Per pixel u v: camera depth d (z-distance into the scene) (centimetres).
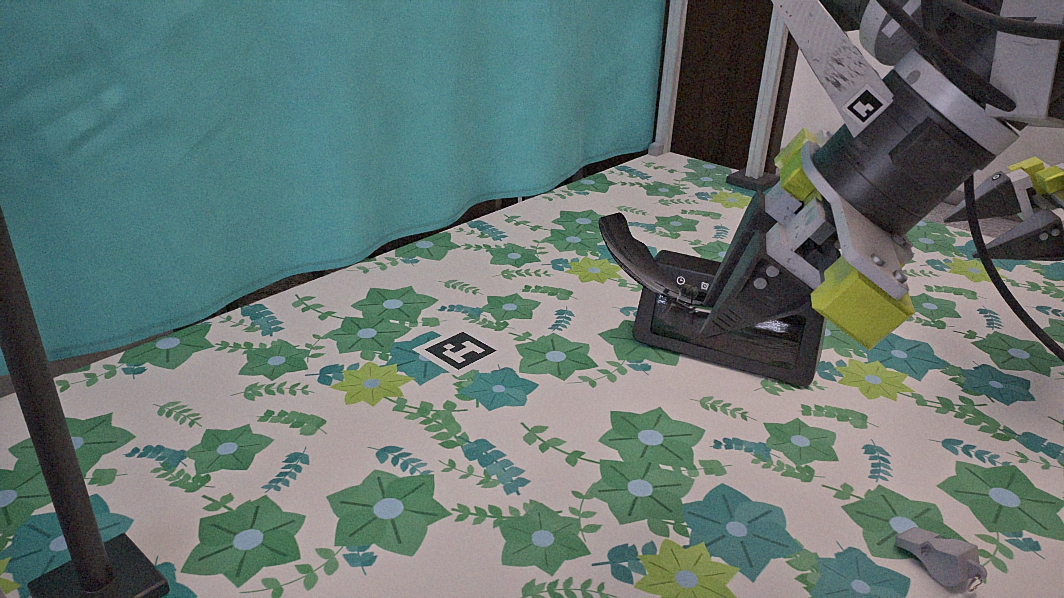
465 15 94.0
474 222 103.5
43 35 61.7
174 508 56.0
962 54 30.9
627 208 109.5
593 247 97.6
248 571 51.2
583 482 59.7
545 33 103.5
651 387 71.1
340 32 80.4
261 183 81.3
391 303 83.5
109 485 57.9
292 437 63.4
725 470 61.4
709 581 51.6
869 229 32.9
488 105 104.3
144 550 52.5
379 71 87.1
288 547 53.1
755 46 219.9
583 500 58.0
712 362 75.1
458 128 98.9
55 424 42.5
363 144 87.5
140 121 68.5
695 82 238.4
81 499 45.2
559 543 54.2
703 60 234.1
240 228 80.7
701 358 74.9
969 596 51.2
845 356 76.8
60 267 69.0
